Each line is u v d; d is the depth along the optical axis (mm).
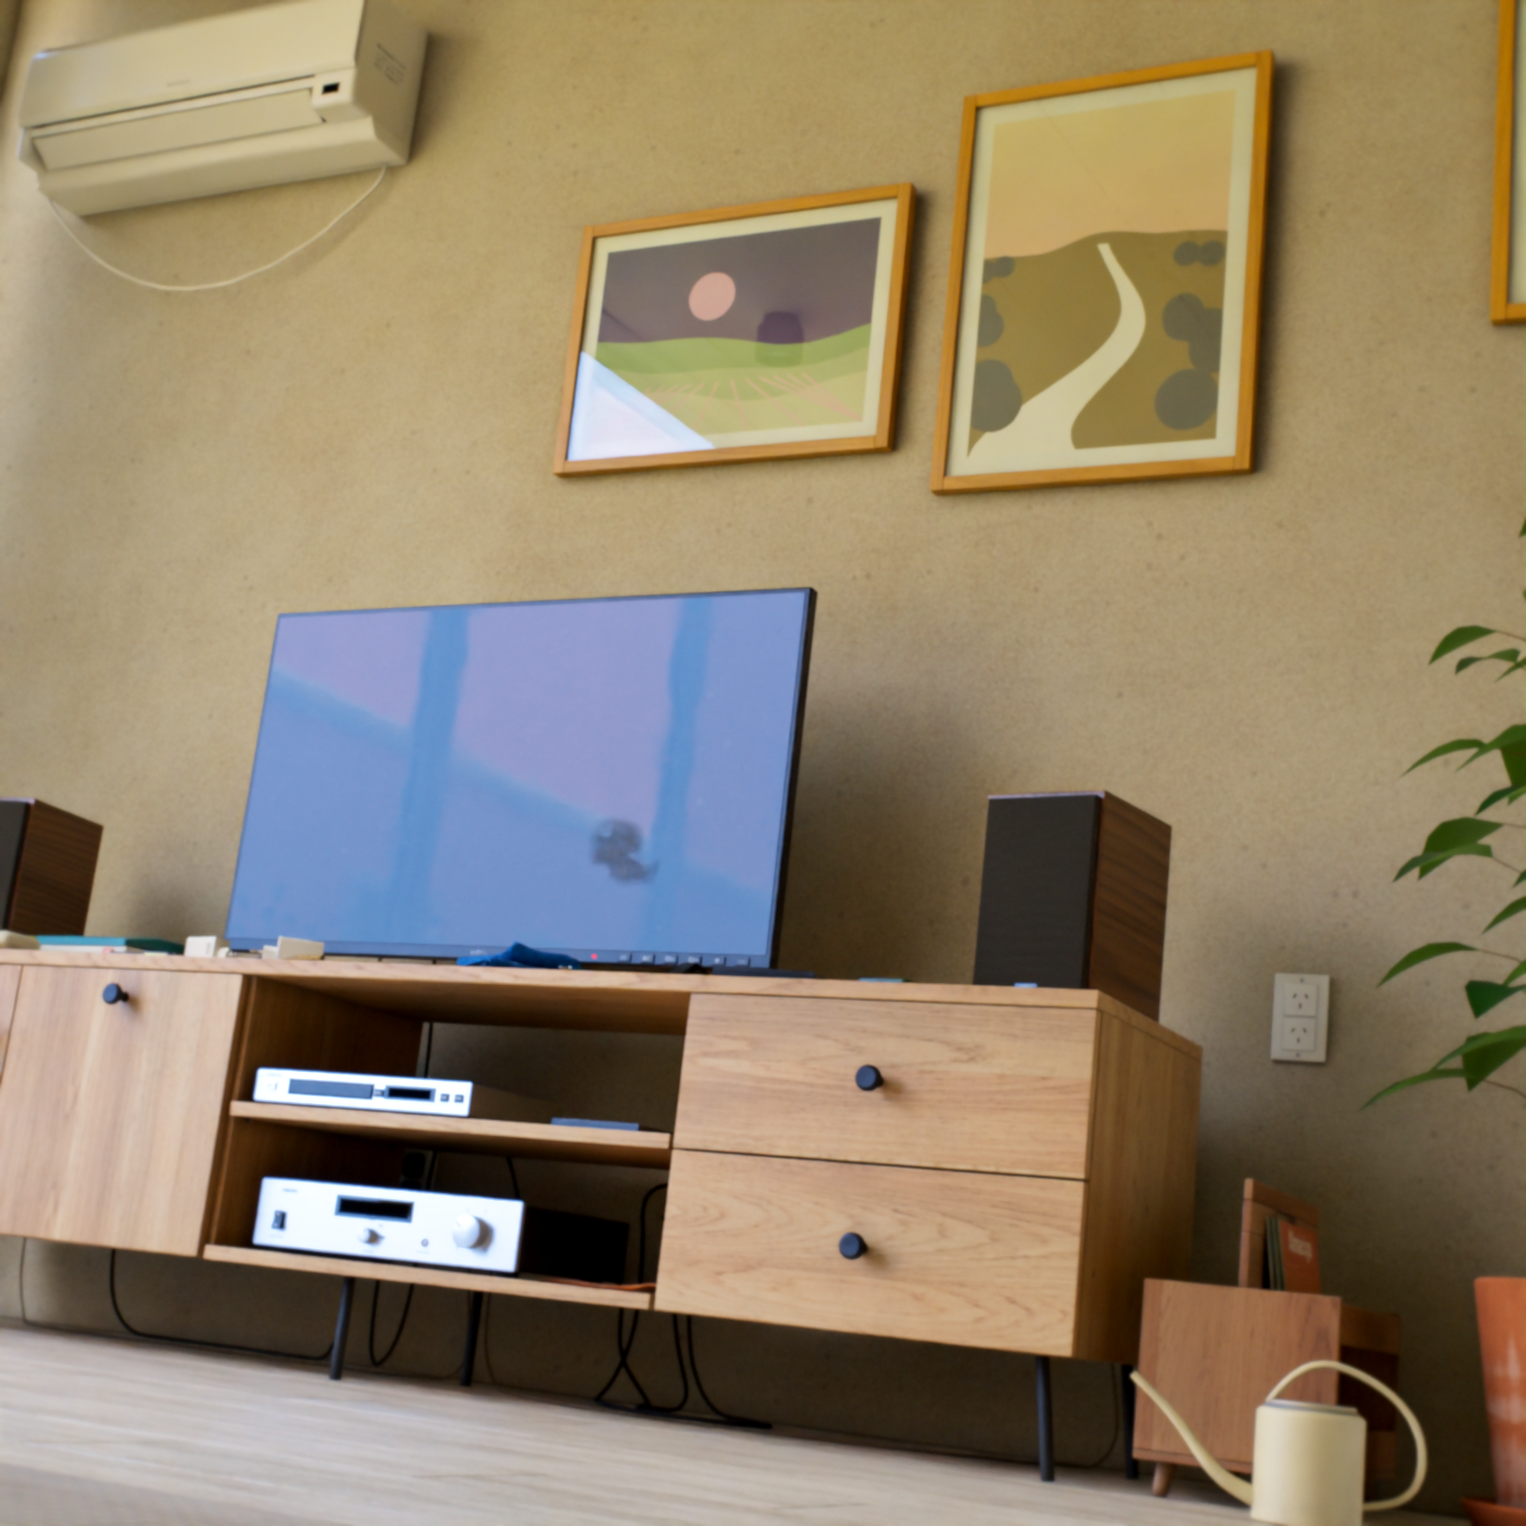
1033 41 3741
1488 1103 2981
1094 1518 2132
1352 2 3498
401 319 4204
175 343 4453
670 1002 3055
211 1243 3186
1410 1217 2987
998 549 3521
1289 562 3303
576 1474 1958
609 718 3419
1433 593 3195
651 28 4119
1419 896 3092
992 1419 3164
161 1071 3282
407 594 4024
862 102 3864
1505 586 3152
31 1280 3994
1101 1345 2672
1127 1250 2762
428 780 3540
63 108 4477
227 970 3277
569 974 3017
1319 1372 2509
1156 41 3636
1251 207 3442
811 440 3696
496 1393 3253
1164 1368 2580
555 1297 2903
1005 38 3768
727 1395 3351
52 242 4693
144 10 4757
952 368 3608
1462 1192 2966
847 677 3581
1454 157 3355
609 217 4046
